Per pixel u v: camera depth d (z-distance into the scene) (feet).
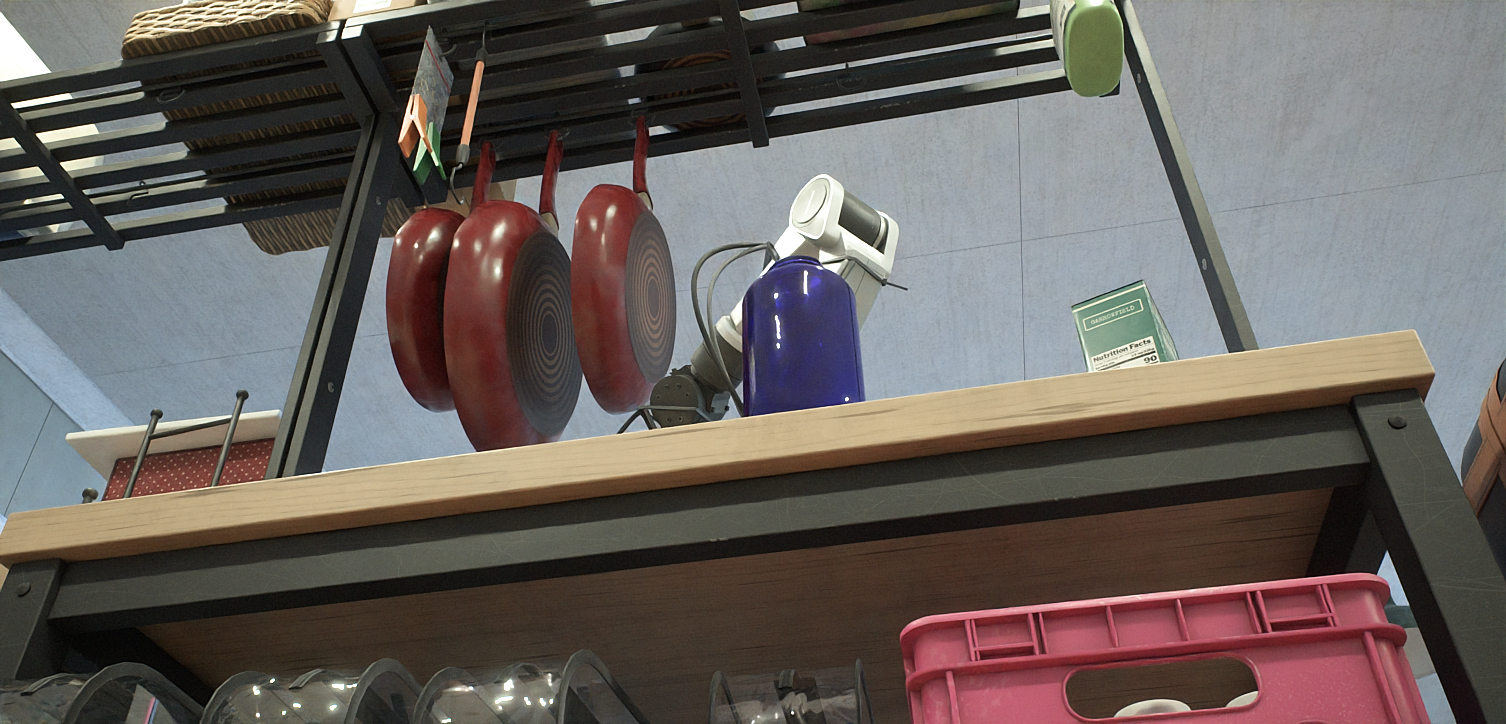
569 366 5.093
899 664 3.426
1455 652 2.153
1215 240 4.210
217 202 8.802
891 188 8.836
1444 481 2.350
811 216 3.817
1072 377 2.625
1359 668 2.097
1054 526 2.880
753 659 3.382
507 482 2.733
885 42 5.460
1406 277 9.686
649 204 5.238
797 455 2.636
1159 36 7.874
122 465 4.857
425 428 10.935
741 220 9.048
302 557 2.784
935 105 5.737
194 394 10.493
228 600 2.758
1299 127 8.481
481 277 4.445
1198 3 7.690
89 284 9.426
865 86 5.643
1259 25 7.826
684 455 2.689
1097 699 3.636
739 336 4.063
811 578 3.043
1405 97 8.300
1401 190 8.961
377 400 10.609
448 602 3.097
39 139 5.768
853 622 3.227
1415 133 8.546
